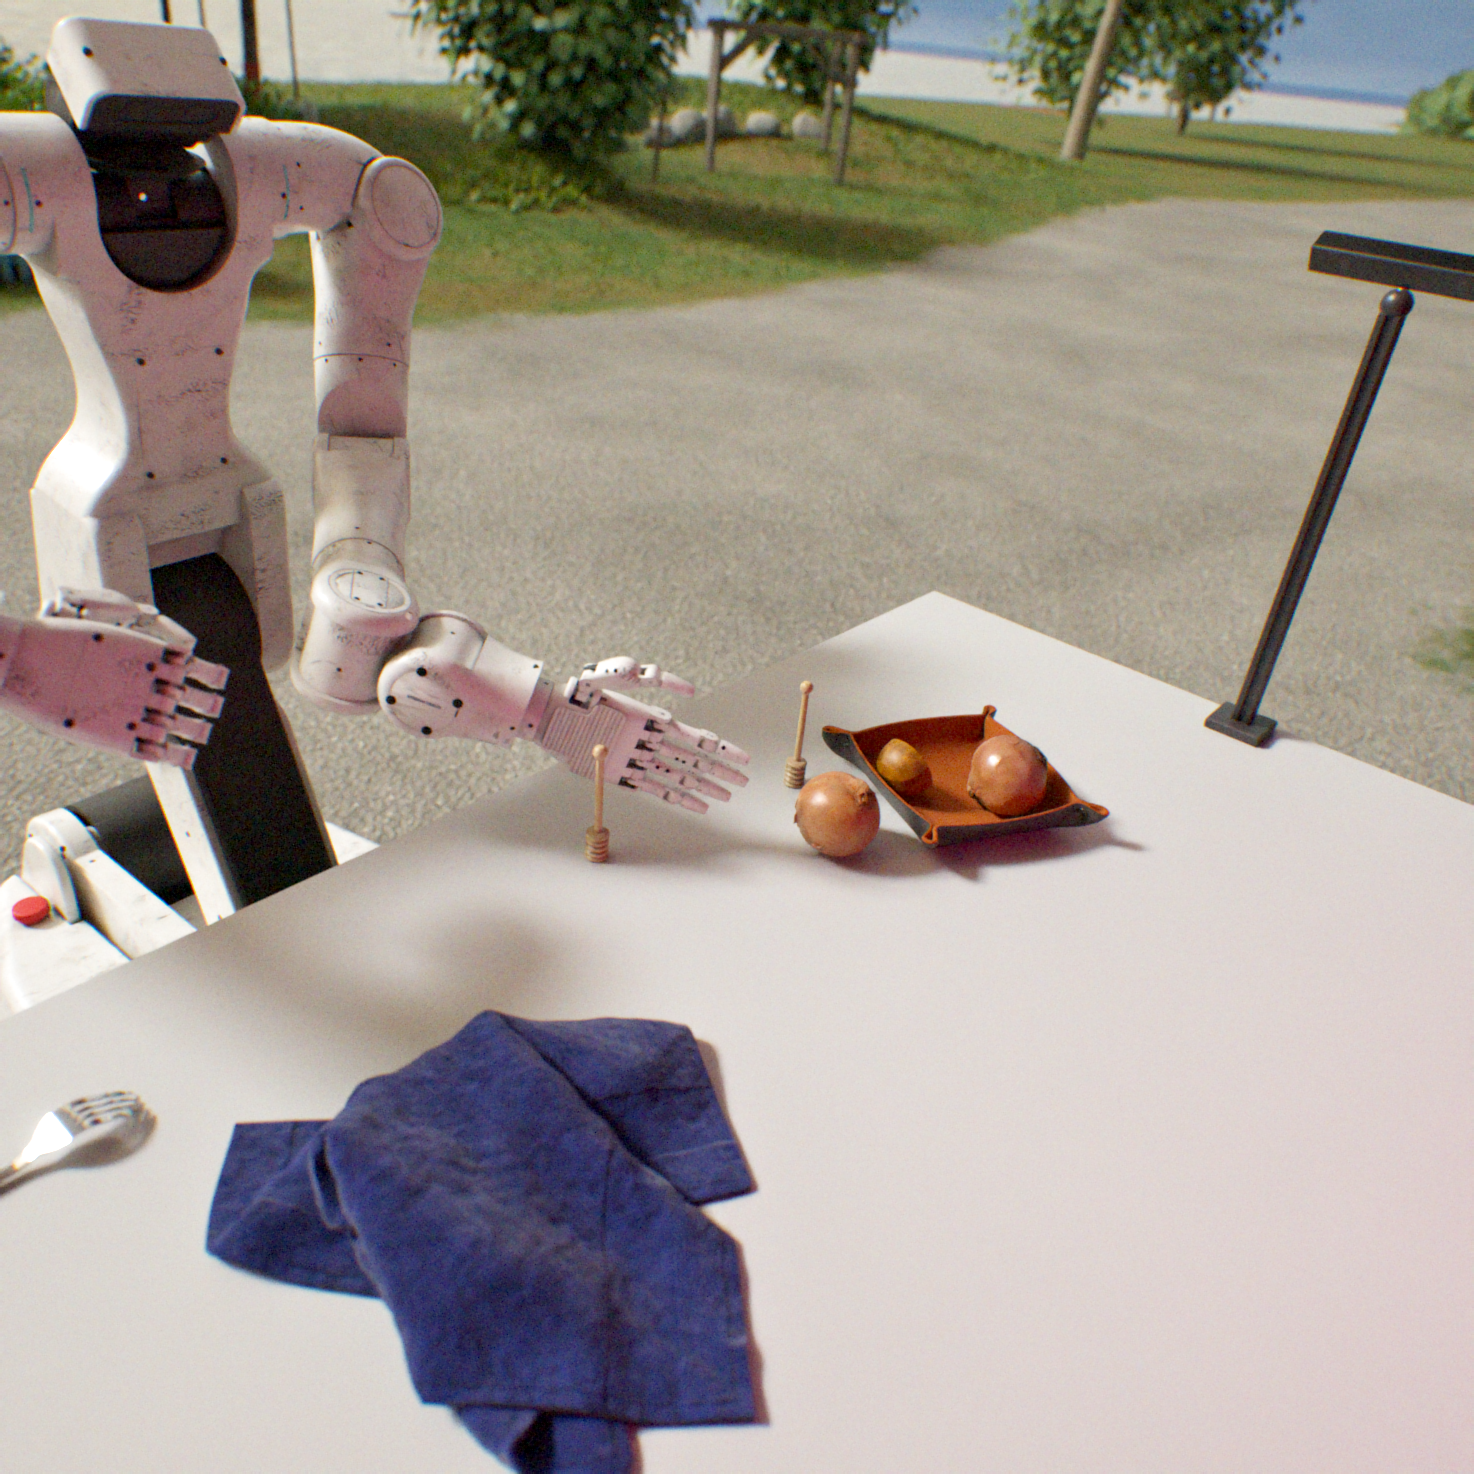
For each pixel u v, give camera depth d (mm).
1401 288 1070
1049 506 4316
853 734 1146
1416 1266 723
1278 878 1067
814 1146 758
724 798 1005
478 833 1011
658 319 6431
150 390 1050
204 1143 716
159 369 1047
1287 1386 648
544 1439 582
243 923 887
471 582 3269
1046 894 1013
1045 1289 685
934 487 4379
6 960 1363
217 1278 643
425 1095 706
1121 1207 740
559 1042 764
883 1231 709
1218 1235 729
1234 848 1103
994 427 5180
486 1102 710
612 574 3408
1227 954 967
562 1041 765
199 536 1206
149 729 761
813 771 1149
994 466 4679
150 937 1342
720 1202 715
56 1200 674
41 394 4320
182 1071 762
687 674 2924
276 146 1044
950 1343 651
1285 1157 788
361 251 1132
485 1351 600
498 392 4912
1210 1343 666
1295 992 934
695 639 3096
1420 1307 699
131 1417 577
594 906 943
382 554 1012
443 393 4823
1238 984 936
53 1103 731
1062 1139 783
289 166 1051
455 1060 732
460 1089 714
